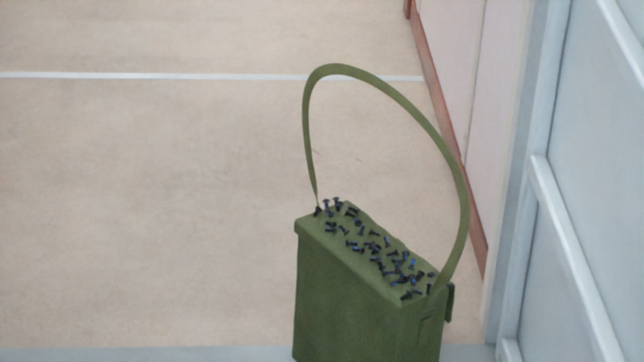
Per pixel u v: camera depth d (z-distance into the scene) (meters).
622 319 1.655
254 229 2.564
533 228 2.061
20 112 2.850
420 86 3.026
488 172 2.452
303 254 2.145
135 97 2.923
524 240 2.070
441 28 2.895
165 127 2.833
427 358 2.071
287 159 2.761
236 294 2.406
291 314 2.370
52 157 2.721
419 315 2.003
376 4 3.335
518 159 2.148
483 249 2.462
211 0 3.305
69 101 2.895
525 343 2.119
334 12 3.289
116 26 3.173
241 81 3.002
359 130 2.865
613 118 1.691
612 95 1.695
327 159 2.769
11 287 2.388
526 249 2.079
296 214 2.610
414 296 1.996
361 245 2.088
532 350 2.077
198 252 2.497
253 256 2.497
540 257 2.032
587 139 1.799
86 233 2.525
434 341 2.062
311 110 2.919
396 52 3.146
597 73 1.757
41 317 2.328
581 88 1.826
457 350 2.317
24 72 2.980
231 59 3.078
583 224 1.816
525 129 2.120
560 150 1.926
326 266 2.101
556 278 1.945
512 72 2.276
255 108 2.913
